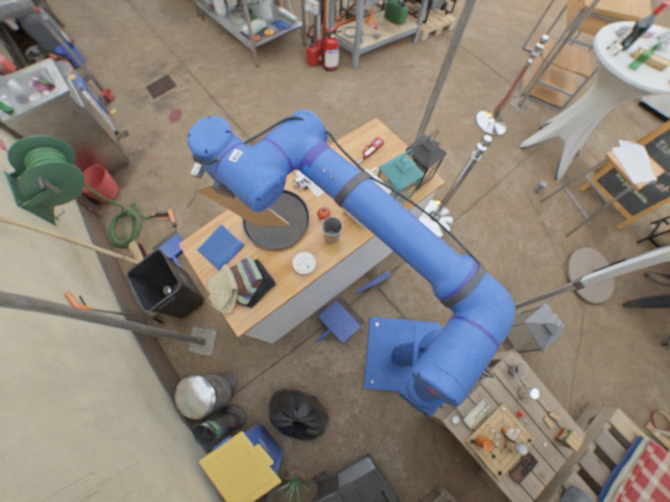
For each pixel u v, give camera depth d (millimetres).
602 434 1608
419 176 1247
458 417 1505
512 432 1377
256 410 1889
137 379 1462
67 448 825
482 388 1558
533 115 2847
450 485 1737
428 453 1813
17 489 669
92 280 1662
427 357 578
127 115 2723
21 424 759
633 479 1463
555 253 2317
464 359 541
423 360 581
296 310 1614
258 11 2958
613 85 1757
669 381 1970
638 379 1972
